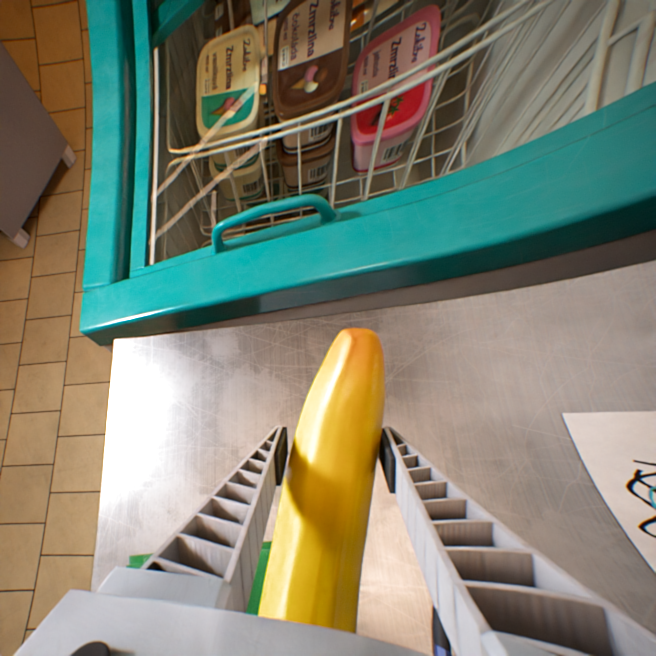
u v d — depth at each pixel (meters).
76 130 1.843
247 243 0.445
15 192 1.617
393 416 0.334
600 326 0.320
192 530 0.106
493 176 0.356
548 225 0.334
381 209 0.396
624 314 0.320
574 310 0.327
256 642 0.053
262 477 0.126
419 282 0.390
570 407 0.309
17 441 1.473
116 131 0.573
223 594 0.075
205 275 0.435
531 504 0.297
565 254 0.374
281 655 0.051
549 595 0.076
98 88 0.599
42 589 1.290
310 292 0.403
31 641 0.057
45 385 1.514
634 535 0.286
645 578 0.282
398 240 0.365
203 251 0.469
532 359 0.322
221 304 0.425
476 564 0.087
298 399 0.358
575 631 0.078
